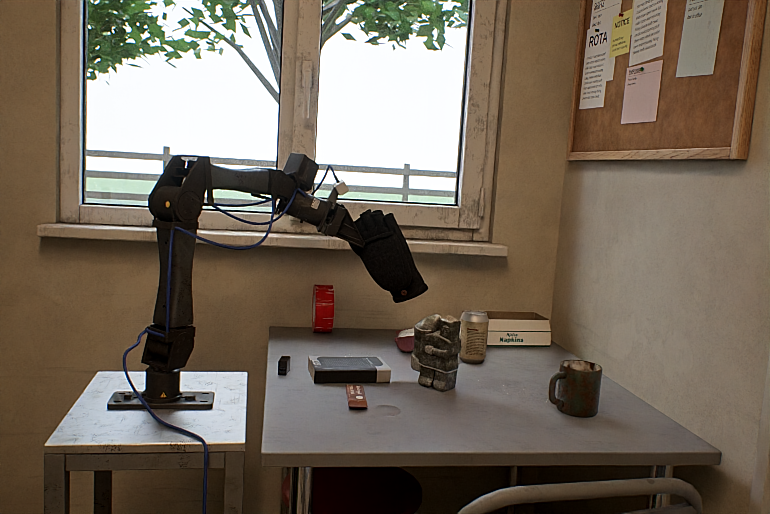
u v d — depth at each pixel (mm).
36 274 1877
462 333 1713
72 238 1878
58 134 1862
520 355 1817
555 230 2072
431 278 2036
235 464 1181
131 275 1913
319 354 1710
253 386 2003
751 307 1223
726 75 1293
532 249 2069
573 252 1965
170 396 1319
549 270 2085
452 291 2051
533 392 1511
